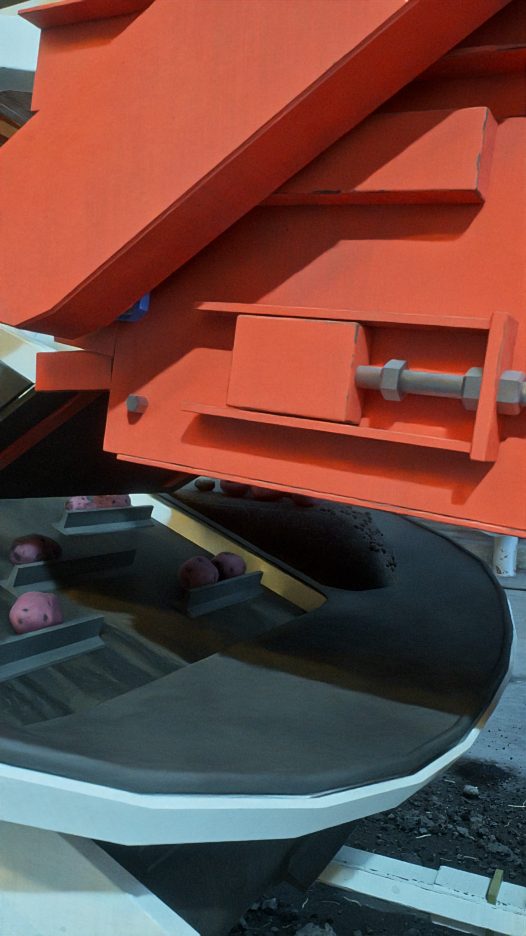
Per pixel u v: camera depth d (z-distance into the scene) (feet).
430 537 5.638
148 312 2.590
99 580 4.298
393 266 2.162
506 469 2.007
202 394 2.481
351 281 2.225
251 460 2.390
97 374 2.731
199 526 5.675
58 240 2.229
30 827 2.219
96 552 4.675
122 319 2.596
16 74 3.684
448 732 2.656
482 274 2.039
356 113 1.990
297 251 2.312
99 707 2.791
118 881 2.107
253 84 1.905
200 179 1.987
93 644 3.571
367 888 3.861
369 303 2.197
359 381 2.106
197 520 5.634
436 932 5.144
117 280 2.239
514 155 1.997
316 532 5.261
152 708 2.786
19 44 3.630
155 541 5.292
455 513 2.074
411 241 2.136
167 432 2.549
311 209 2.289
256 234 2.382
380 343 2.181
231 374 2.279
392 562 5.207
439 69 2.029
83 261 2.181
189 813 1.621
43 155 2.261
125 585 4.394
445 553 5.423
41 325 2.337
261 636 3.999
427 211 2.113
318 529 5.260
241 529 5.490
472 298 2.052
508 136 2.005
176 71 2.022
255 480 2.386
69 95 2.211
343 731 2.610
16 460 3.547
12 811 1.513
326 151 2.138
